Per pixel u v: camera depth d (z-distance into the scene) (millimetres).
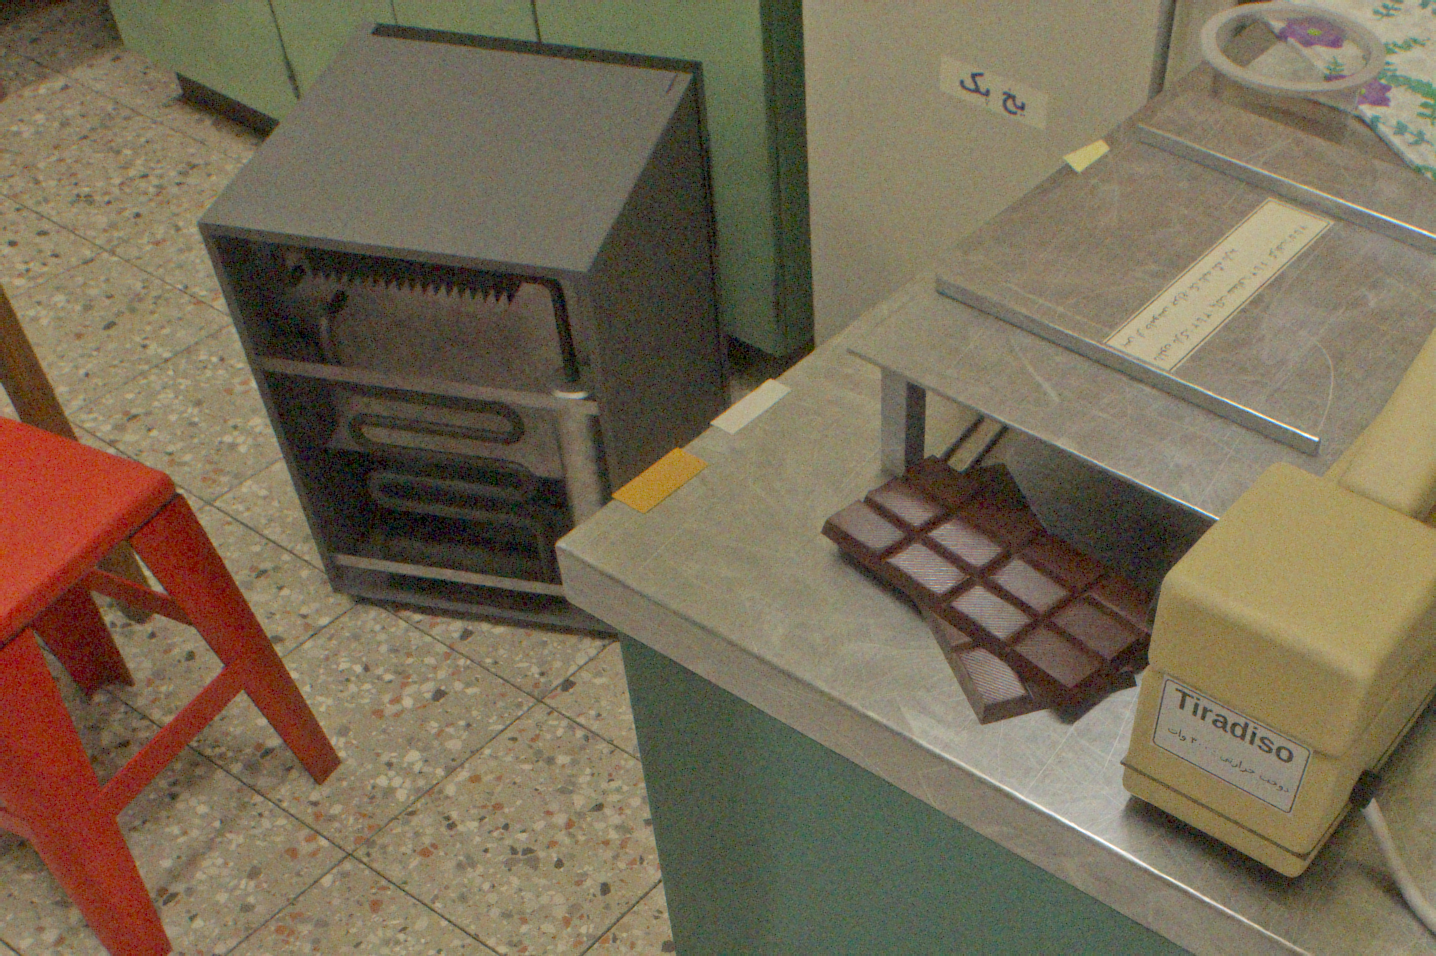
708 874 831
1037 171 1592
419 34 1795
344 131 1655
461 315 1668
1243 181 771
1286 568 526
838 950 801
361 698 1863
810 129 1728
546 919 1683
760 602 678
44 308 2295
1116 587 668
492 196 1592
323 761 1772
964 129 1610
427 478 1782
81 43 2760
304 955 1644
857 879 740
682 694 721
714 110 1896
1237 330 696
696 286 1897
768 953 852
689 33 1839
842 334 796
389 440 1822
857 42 1616
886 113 1654
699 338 1945
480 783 1792
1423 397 555
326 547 1901
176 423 2151
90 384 2195
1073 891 641
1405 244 743
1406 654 532
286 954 1644
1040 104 1539
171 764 1791
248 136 2599
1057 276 716
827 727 664
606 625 1921
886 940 763
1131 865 603
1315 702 518
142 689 1857
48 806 1438
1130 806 617
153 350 2246
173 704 1845
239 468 2101
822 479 728
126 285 2337
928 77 1594
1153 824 612
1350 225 751
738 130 1894
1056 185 889
